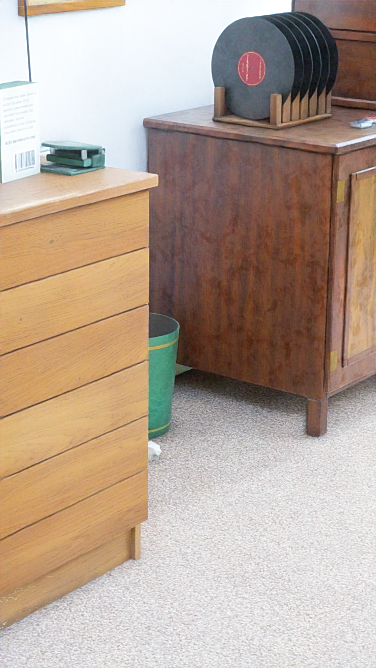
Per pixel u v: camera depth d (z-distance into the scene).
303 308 3.656
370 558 3.085
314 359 3.672
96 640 2.750
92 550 2.959
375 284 3.746
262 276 3.708
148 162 3.842
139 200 2.810
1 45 3.397
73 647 2.725
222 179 3.712
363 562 3.067
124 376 2.879
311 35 3.696
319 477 3.486
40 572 2.789
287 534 3.190
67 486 2.804
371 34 3.892
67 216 2.654
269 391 4.045
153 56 3.843
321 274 3.600
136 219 2.814
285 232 3.634
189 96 3.997
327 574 3.014
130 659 2.686
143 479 2.995
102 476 2.885
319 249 3.586
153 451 3.555
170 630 2.789
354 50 3.933
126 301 2.838
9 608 2.787
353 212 3.585
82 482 2.838
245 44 3.675
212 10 4.005
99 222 2.729
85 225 2.699
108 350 2.823
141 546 3.127
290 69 3.612
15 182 2.740
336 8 3.936
